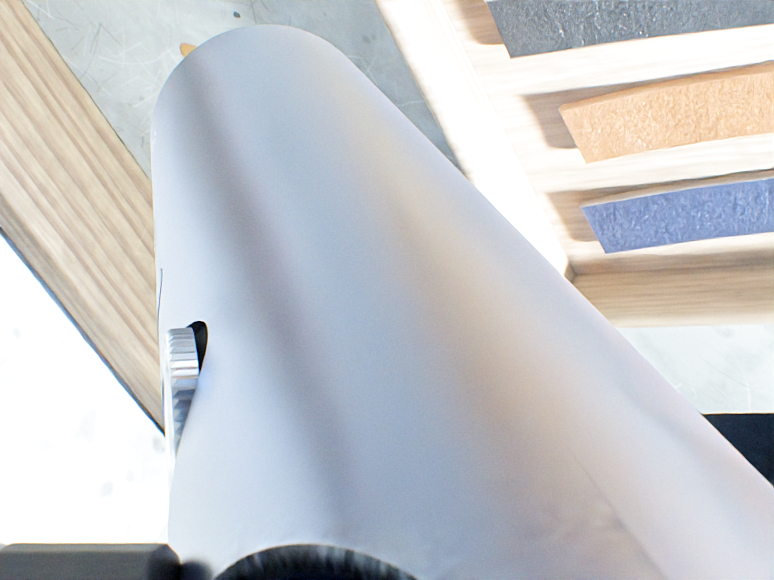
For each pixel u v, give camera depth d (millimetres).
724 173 534
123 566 80
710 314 552
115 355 684
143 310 687
